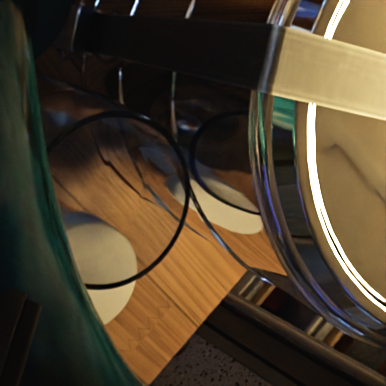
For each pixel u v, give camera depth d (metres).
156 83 0.248
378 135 0.198
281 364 1.270
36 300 0.104
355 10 0.189
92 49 0.309
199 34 0.215
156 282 0.444
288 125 0.186
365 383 1.141
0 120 0.137
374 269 0.204
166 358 0.458
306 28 0.184
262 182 0.192
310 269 0.200
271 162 0.190
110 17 0.295
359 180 0.197
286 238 0.196
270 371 1.262
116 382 0.098
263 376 1.262
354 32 0.190
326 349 1.203
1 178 0.123
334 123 0.191
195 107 0.220
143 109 0.262
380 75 0.192
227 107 0.200
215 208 0.227
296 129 0.185
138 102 0.266
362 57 0.189
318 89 0.185
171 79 0.234
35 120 0.151
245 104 0.191
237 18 0.202
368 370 1.155
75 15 0.309
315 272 0.199
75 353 0.099
